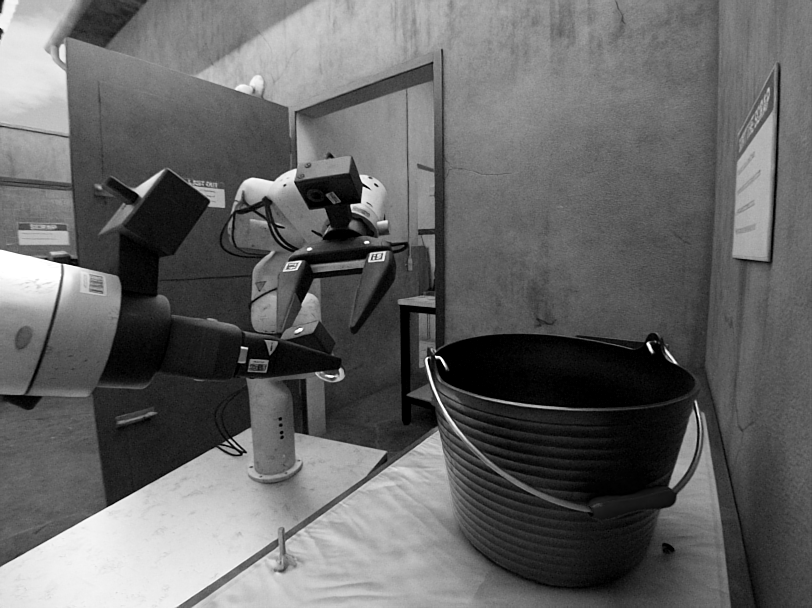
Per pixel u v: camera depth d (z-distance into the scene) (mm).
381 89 1961
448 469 483
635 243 1288
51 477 2015
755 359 497
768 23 470
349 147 2952
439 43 1660
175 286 1799
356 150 3017
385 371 3459
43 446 2353
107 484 1605
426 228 5140
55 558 599
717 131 1116
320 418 2541
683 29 1147
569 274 1428
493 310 1625
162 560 605
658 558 437
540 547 389
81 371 194
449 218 1712
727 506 522
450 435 444
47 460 2188
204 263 1899
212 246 1927
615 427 341
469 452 416
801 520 283
